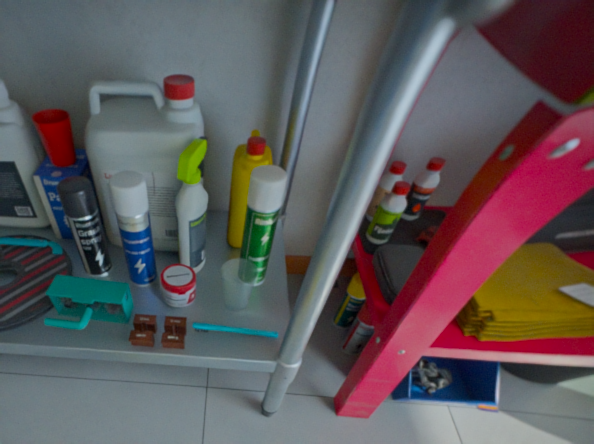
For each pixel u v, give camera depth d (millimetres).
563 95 378
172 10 678
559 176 403
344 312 970
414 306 555
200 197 662
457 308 551
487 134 810
